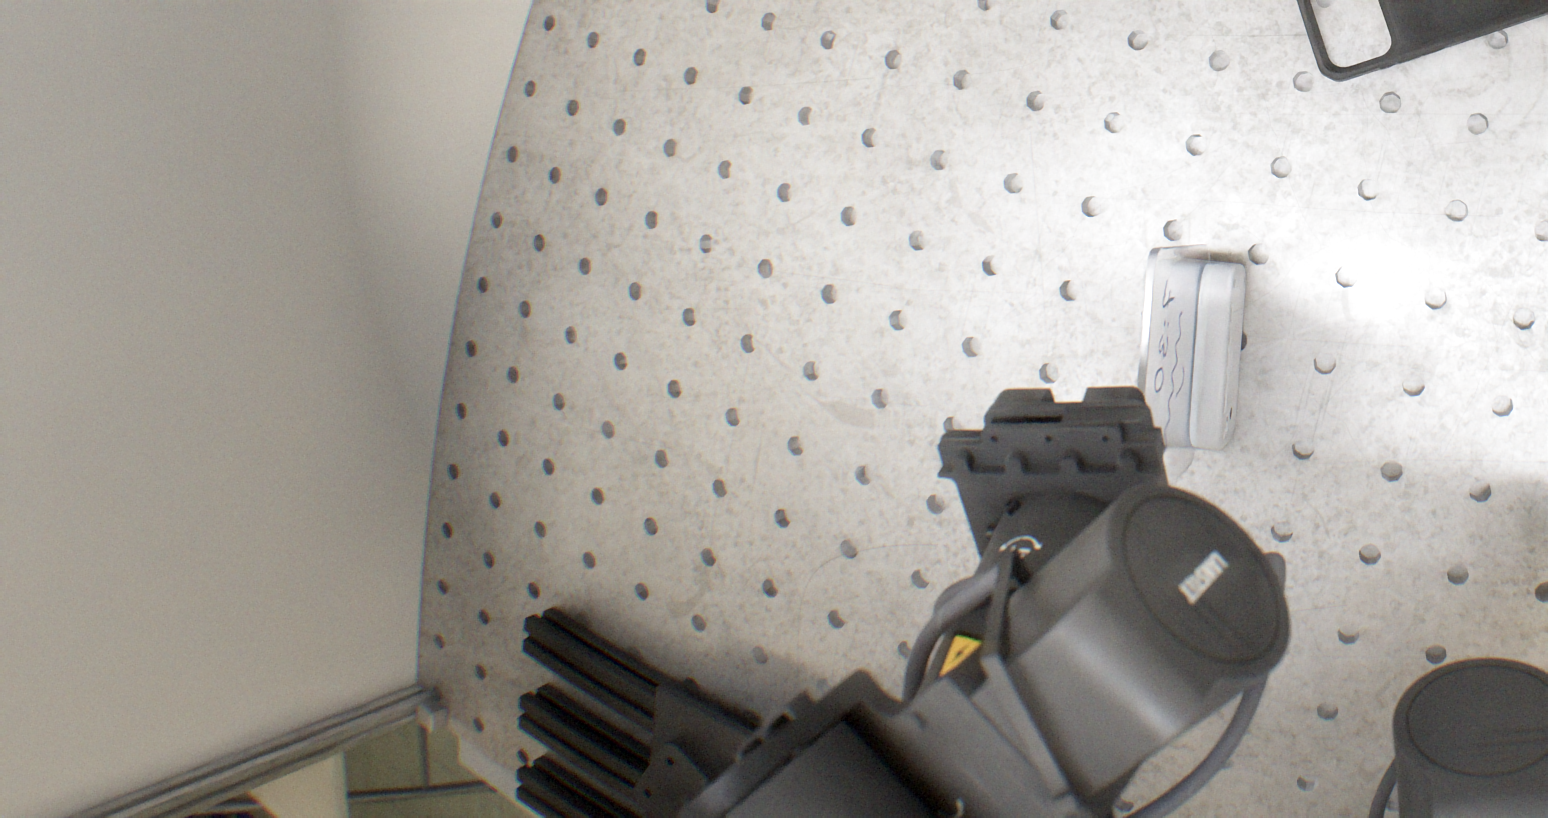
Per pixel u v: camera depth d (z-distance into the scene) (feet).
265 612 1.176
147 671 0.872
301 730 1.201
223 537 1.103
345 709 1.342
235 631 1.092
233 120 1.173
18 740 0.596
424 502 1.674
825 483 1.721
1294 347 1.772
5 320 0.708
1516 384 1.750
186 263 1.073
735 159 1.861
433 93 1.679
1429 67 1.874
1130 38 1.916
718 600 1.664
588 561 1.687
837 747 0.556
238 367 1.183
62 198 0.822
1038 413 1.038
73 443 0.809
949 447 1.005
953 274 1.808
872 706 0.630
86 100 0.864
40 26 0.772
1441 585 1.674
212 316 1.128
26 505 0.704
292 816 2.536
